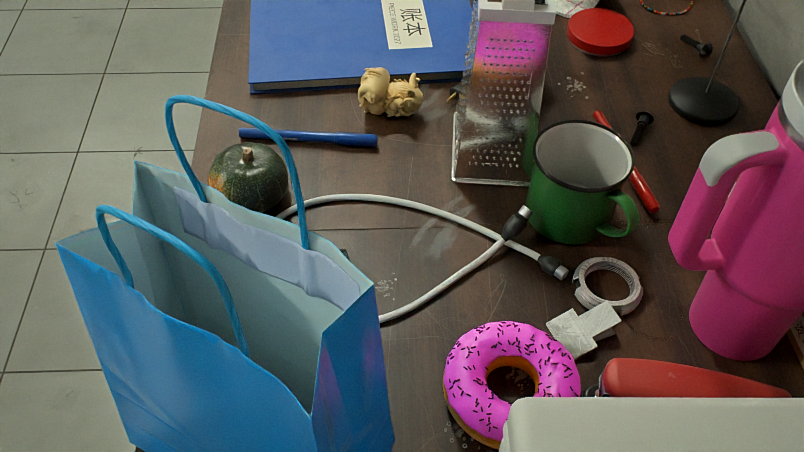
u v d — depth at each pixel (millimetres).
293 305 475
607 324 621
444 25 888
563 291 663
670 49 890
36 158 1812
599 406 334
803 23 815
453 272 674
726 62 876
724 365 617
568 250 692
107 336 454
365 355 425
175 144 417
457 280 665
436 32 879
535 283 668
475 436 554
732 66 871
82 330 1503
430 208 714
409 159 766
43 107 1931
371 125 798
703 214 504
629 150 665
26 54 2070
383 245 693
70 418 1382
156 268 491
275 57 845
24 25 2156
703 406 335
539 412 332
